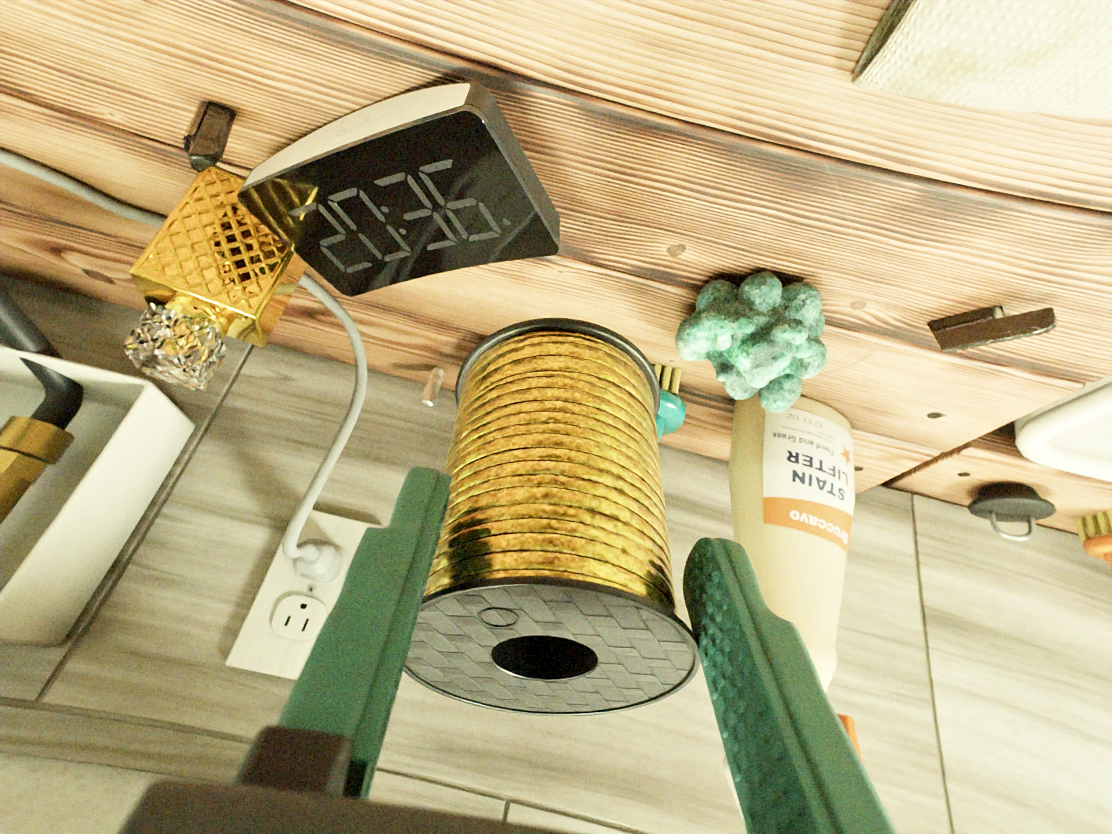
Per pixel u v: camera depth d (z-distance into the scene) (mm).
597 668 155
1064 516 519
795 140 246
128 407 459
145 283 302
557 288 359
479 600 130
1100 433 457
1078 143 230
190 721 390
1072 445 450
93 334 495
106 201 375
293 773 74
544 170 284
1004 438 463
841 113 233
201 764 381
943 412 390
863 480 497
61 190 385
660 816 401
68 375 423
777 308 305
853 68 219
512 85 251
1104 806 447
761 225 286
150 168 347
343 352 493
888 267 294
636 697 168
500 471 153
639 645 143
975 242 273
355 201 290
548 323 193
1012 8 181
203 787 63
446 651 151
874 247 285
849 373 373
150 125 319
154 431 423
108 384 423
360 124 267
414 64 253
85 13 273
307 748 77
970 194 254
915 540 517
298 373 505
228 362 500
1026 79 198
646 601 128
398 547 114
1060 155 235
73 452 447
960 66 197
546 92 250
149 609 414
